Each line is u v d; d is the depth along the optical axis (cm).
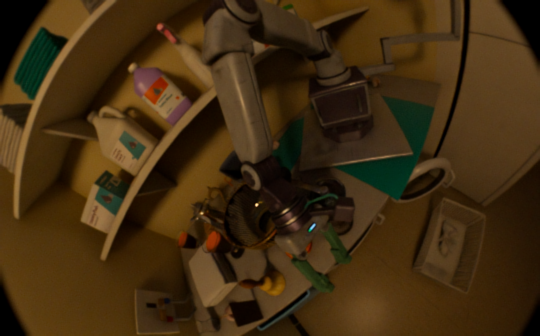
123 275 34.5
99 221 31.0
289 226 19.3
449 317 36.3
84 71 14.3
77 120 22.7
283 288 37.5
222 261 51.8
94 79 20.3
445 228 66.8
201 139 62.5
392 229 95.4
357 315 75.5
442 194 80.4
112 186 33.8
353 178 45.2
